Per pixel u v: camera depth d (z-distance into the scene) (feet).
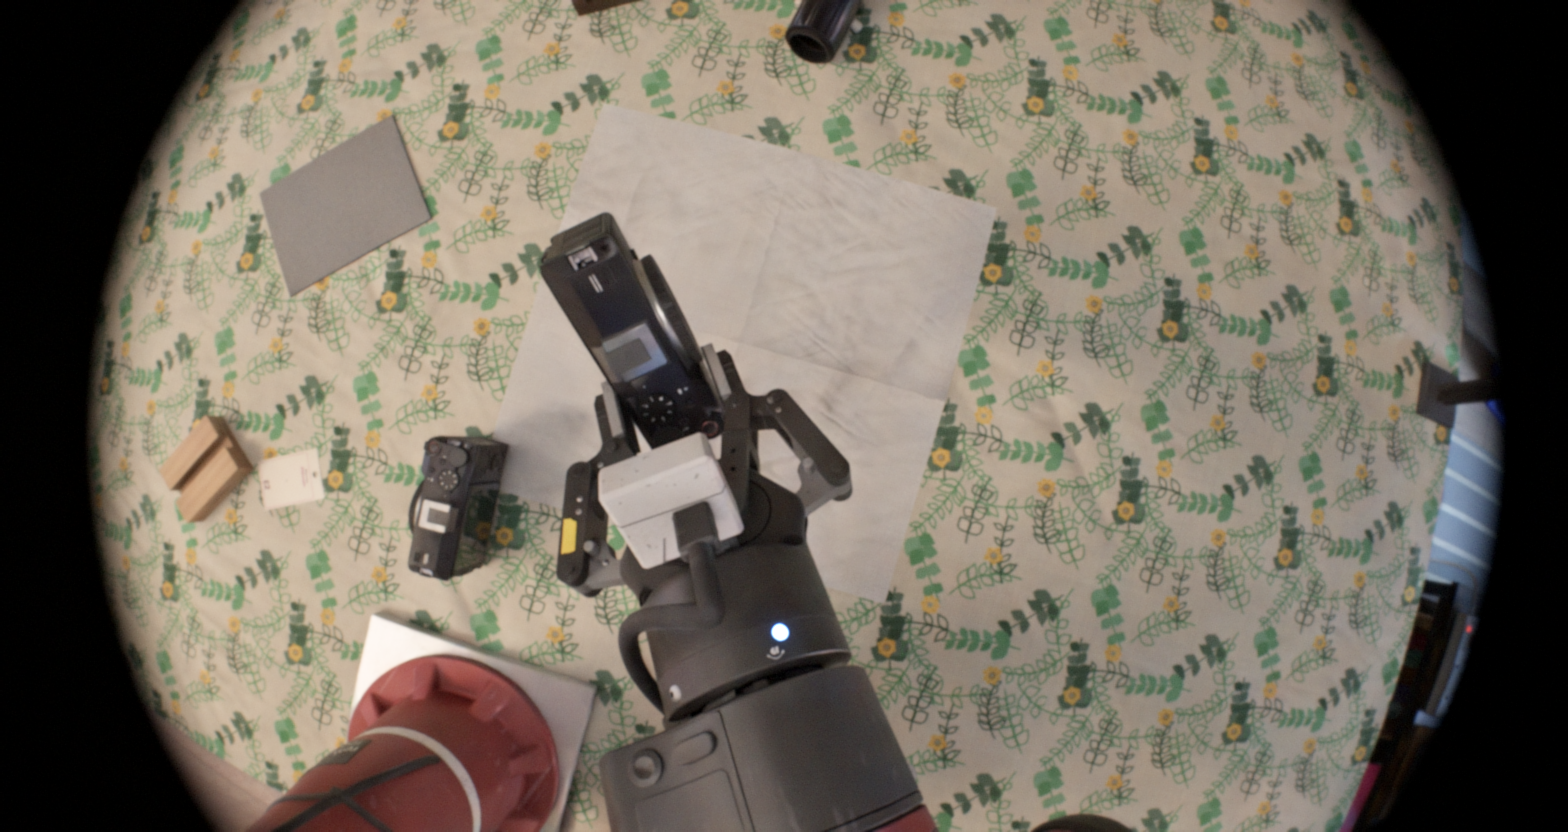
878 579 1.821
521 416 1.832
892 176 1.876
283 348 1.836
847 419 1.840
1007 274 1.866
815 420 1.839
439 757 1.438
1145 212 1.880
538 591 1.813
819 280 1.857
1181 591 1.830
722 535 0.664
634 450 0.992
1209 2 1.918
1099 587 1.828
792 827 0.569
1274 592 1.832
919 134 1.883
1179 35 1.910
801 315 1.852
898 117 1.884
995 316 1.860
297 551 1.809
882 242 1.864
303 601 1.803
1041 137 1.887
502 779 1.605
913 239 1.865
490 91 1.877
